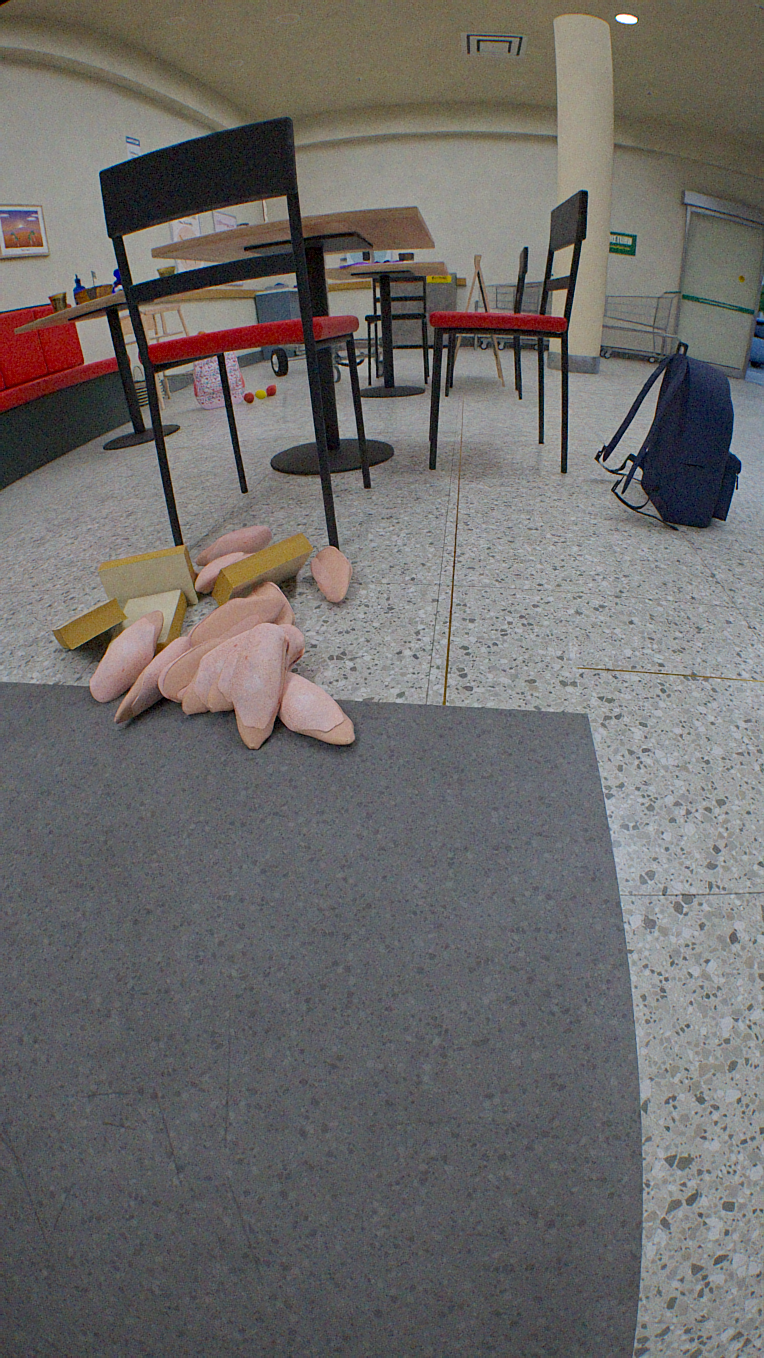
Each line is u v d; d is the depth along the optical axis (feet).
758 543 3.550
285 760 2.023
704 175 11.781
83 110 5.283
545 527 3.640
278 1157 0.997
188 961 1.407
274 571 2.795
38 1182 0.844
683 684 2.277
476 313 3.676
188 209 1.872
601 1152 0.966
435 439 4.541
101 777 1.972
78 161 6.140
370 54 7.584
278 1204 0.903
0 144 4.058
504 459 5.029
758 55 3.579
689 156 11.133
